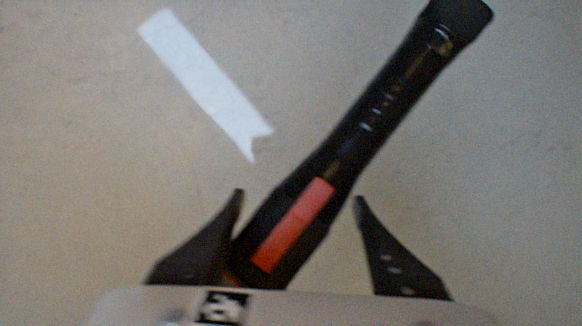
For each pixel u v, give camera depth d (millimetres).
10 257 401
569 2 397
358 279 421
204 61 387
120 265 407
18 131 387
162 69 386
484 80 402
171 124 393
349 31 390
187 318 92
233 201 171
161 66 386
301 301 100
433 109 403
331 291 421
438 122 405
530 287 431
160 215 403
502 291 430
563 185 419
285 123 398
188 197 402
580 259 430
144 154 395
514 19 396
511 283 429
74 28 378
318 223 168
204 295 99
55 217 398
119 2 377
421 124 404
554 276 431
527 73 403
